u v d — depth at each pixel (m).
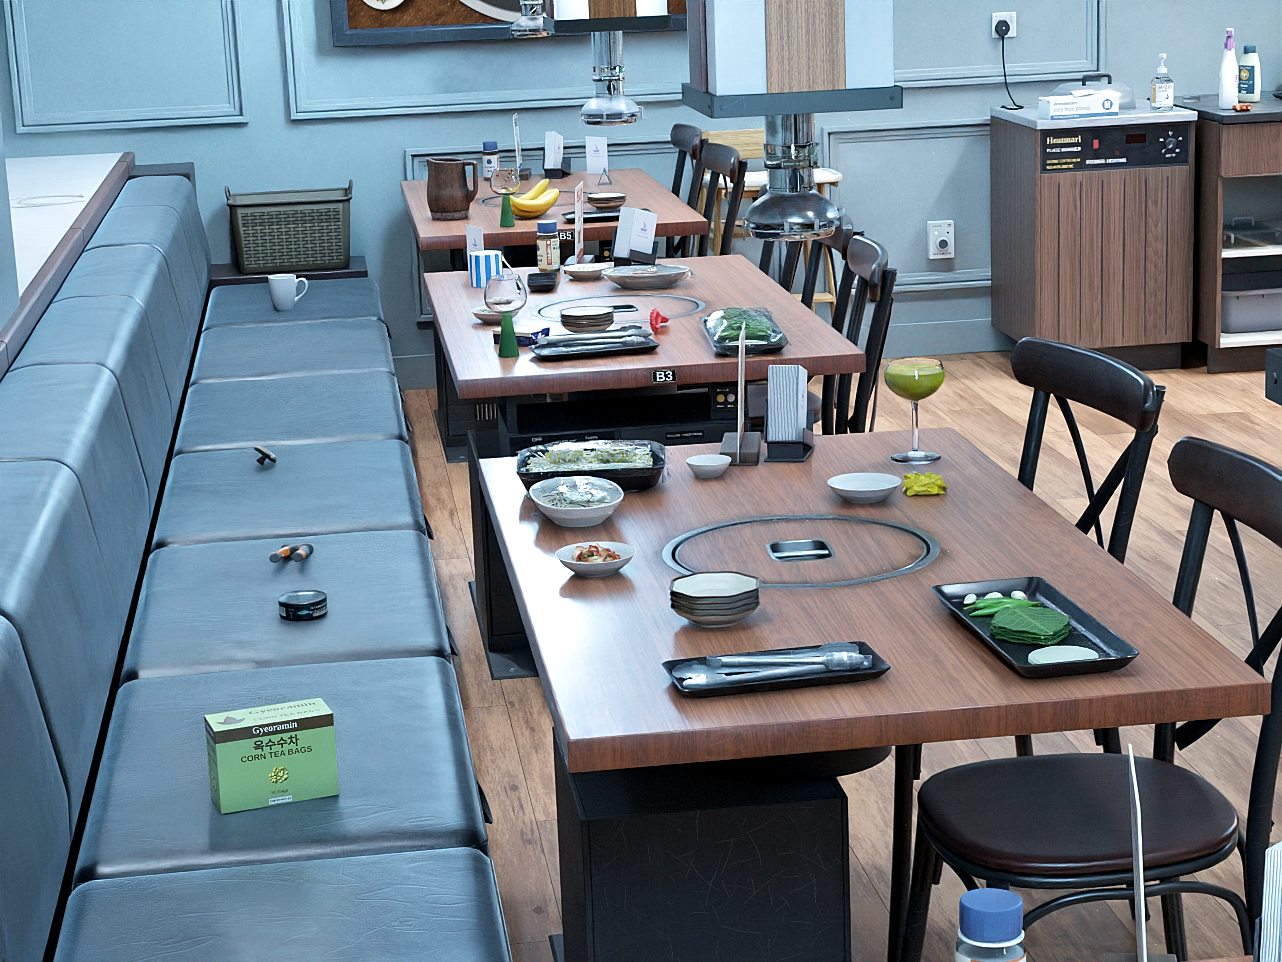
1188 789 3.316
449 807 3.357
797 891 3.432
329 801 3.382
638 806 3.406
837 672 2.954
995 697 2.860
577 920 3.535
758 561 3.480
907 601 3.254
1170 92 8.162
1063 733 4.899
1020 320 8.439
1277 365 1.381
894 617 3.186
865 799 4.591
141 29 8.221
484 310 5.510
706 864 3.404
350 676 3.931
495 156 8.241
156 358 5.547
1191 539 3.404
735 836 3.400
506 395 4.900
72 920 3.048
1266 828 3.127
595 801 3.432
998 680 2.919
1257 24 8.727
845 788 4.650
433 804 3.367
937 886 4.182
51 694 3.211
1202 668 2.933
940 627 3.135
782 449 4.078
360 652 4.081
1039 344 4.155
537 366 4.981
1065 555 3.442
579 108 8.475
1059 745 4.833
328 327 7.168
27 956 2.715
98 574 3.874
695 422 5.035
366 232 8.475
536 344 5.220
